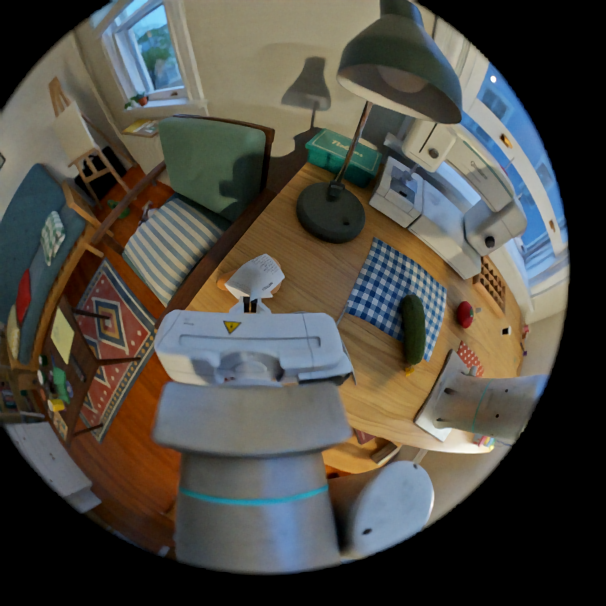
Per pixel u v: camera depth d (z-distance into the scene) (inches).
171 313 7.36
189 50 13.39
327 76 12.67
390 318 11.63
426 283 12.35
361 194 15.91
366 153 15.07
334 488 2.46
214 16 7.04
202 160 22.25
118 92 27.46
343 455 15.23
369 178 14.65
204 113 26.94
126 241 49.70
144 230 25.13
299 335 6.91
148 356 37.17
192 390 2.95
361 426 8.88
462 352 9.52
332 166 16.13
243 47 12.30
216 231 26.20
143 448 26.83
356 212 14.02
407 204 12.06
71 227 33.54
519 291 8.56
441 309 11.38
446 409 6.62
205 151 20.67
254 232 14.64
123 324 40.06
